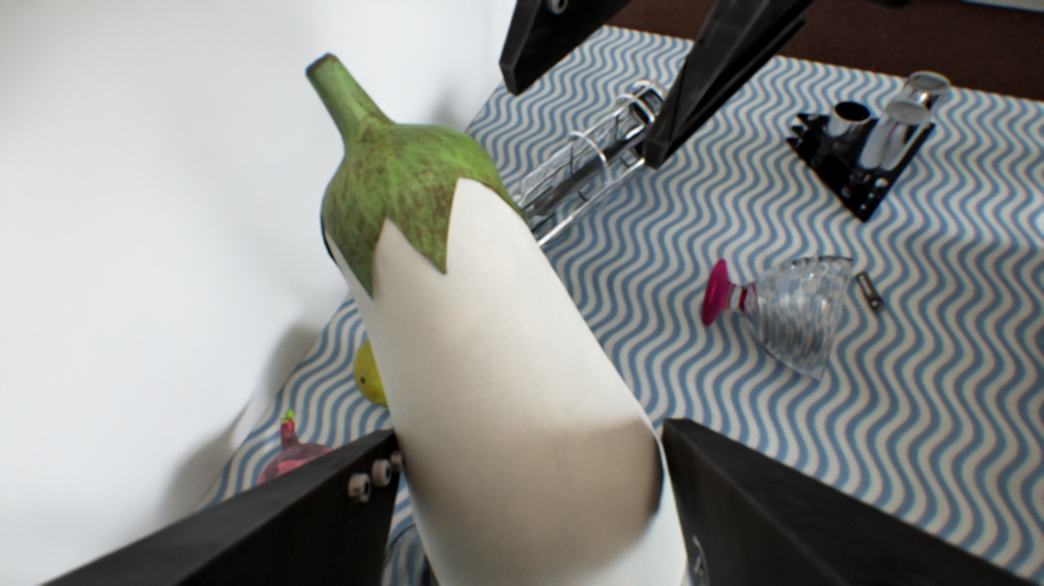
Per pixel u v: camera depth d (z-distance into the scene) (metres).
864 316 0.532
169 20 0.325
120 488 0.398
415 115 0.603
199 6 0.339
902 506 0.436
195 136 0.365
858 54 1.974
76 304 0.327
